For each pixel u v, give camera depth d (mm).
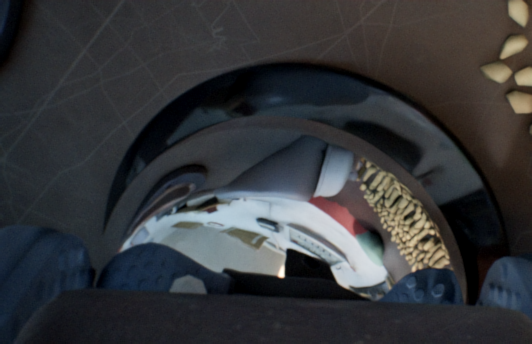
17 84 151
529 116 136
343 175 116
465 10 133
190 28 142
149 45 145
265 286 107
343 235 109
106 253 120
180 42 143
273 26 140
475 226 134
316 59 140
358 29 137
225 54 142
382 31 136
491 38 133
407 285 113
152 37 144
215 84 139
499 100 136
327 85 134
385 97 134
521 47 129
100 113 150
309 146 119
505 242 138
